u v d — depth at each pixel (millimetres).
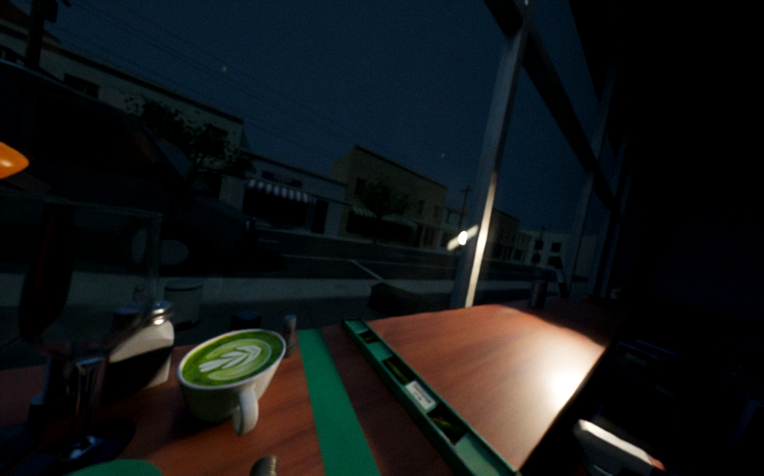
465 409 269
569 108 1133
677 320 2832
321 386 261
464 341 461
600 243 2517
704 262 2721
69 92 2225
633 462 284
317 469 174
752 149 2555
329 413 226
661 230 3056
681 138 3023
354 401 248
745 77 2392
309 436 199
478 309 729
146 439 172
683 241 2882
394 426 226
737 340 2300
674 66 2405
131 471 121
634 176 3183
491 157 771
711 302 2639
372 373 303
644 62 2294
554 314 866
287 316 307
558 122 1229
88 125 2322
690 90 2659
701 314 2686
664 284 2965
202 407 176
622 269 3150
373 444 203
